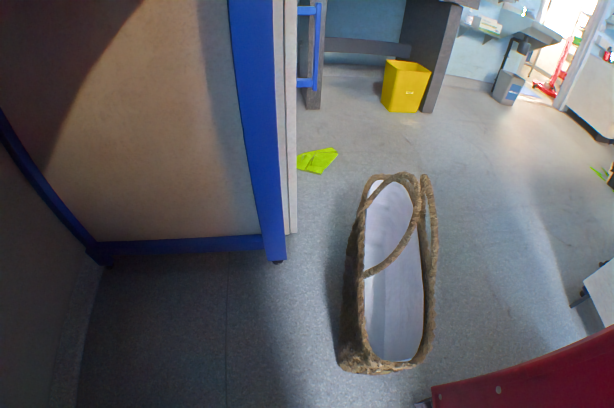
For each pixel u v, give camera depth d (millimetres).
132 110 366
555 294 678
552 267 759
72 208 504
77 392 407
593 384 128
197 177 507
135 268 707
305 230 854
